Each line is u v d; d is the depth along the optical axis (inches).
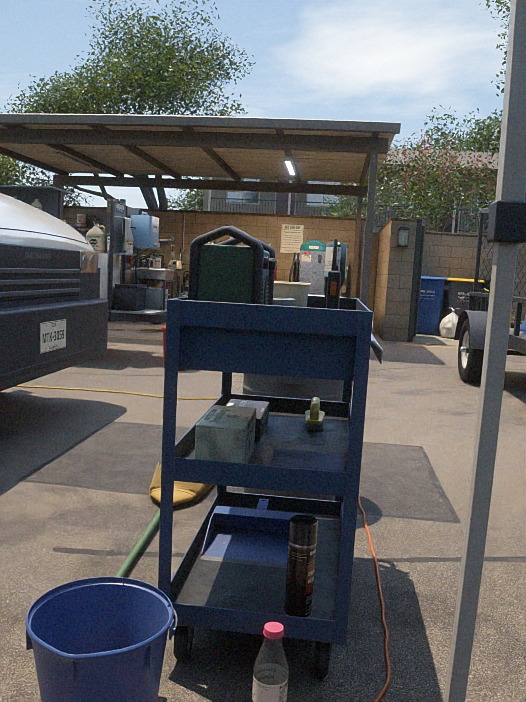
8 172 540.11
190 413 158.65
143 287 232.68
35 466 110.73
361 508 98.50
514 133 31.81
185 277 474.23
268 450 63.78
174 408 52.44
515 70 31.43
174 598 59.31
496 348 33.36
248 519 75.99
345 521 51.94
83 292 149.93
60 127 328.69
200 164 427.76
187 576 63.81
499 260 32.79
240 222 475.04
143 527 87.59
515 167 32.02
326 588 62.87
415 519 95.93
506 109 32.05
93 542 81.79
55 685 42.84
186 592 60.57
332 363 51.69
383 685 55.62
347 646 61.53
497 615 68.54
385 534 89.70
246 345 52.33
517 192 32.16
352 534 52.01
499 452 136.94
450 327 408.70
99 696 42.57
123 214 235.57
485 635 64.43
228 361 52.67
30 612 46.56
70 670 42.00
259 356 52.32
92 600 51.60
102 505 94.70
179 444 58.27
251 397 81.80
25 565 74.23
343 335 50.25
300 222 469.92
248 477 52.56
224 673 56.27
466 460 129.50
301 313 50.38
